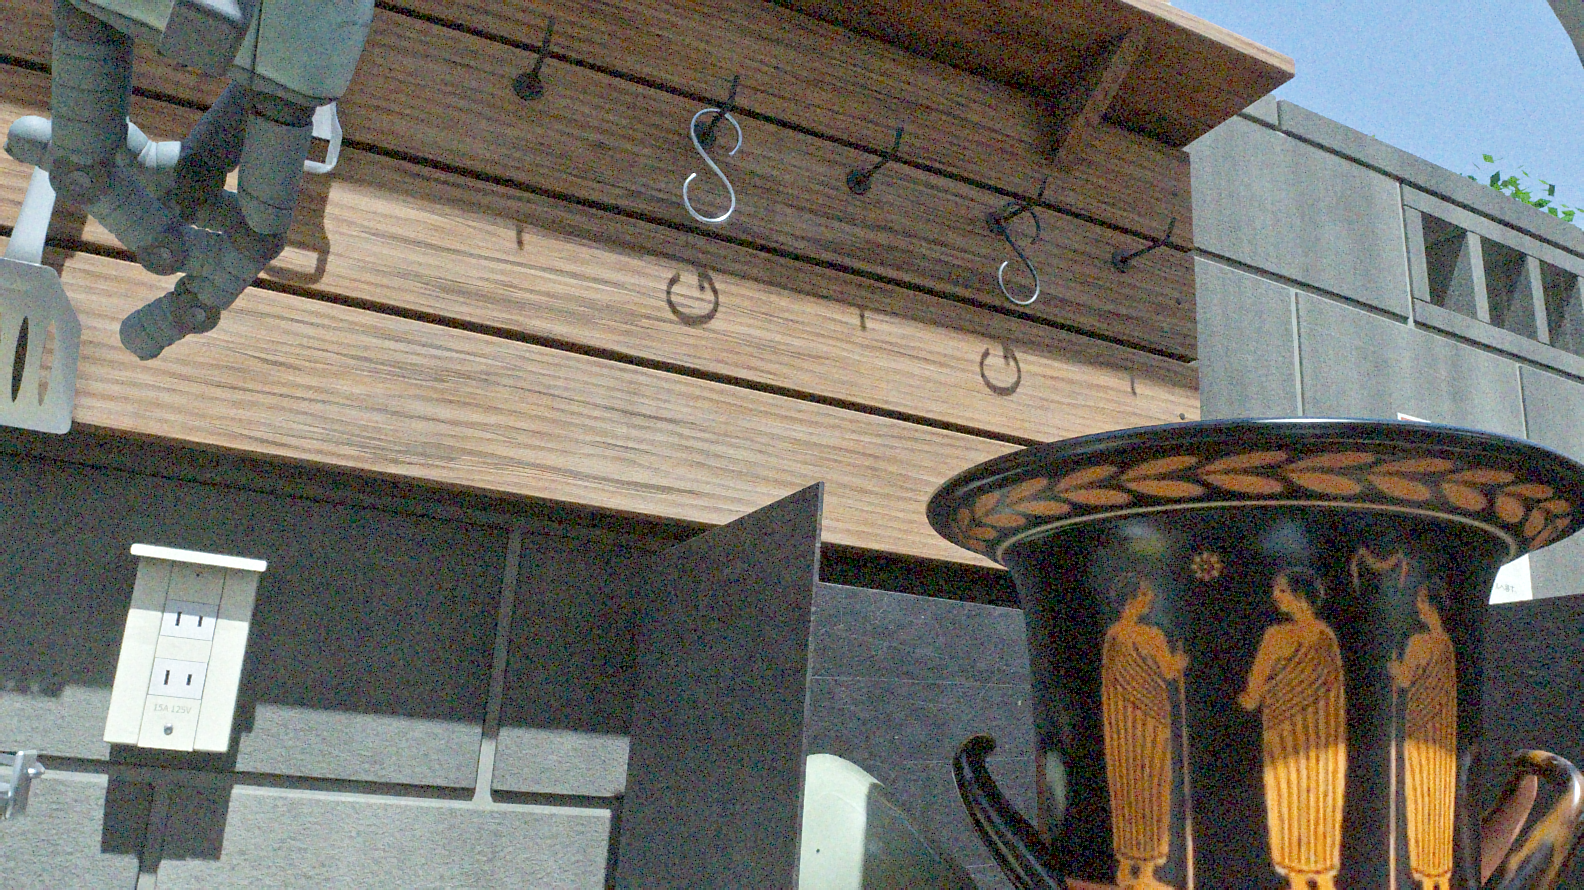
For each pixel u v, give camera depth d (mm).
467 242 766
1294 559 454
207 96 713
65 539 691
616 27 852
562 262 791
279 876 699
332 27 344
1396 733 444
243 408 682
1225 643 459
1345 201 1300
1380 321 1278
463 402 740
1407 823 438
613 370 789
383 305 734
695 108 865
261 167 358
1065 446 465
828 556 913
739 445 817
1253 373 1168
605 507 765
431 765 753
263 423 685
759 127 886
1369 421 417
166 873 673
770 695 535
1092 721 493
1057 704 518
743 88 888
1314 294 1246
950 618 853
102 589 693
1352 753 440
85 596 688
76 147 334
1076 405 958
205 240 371
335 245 727
